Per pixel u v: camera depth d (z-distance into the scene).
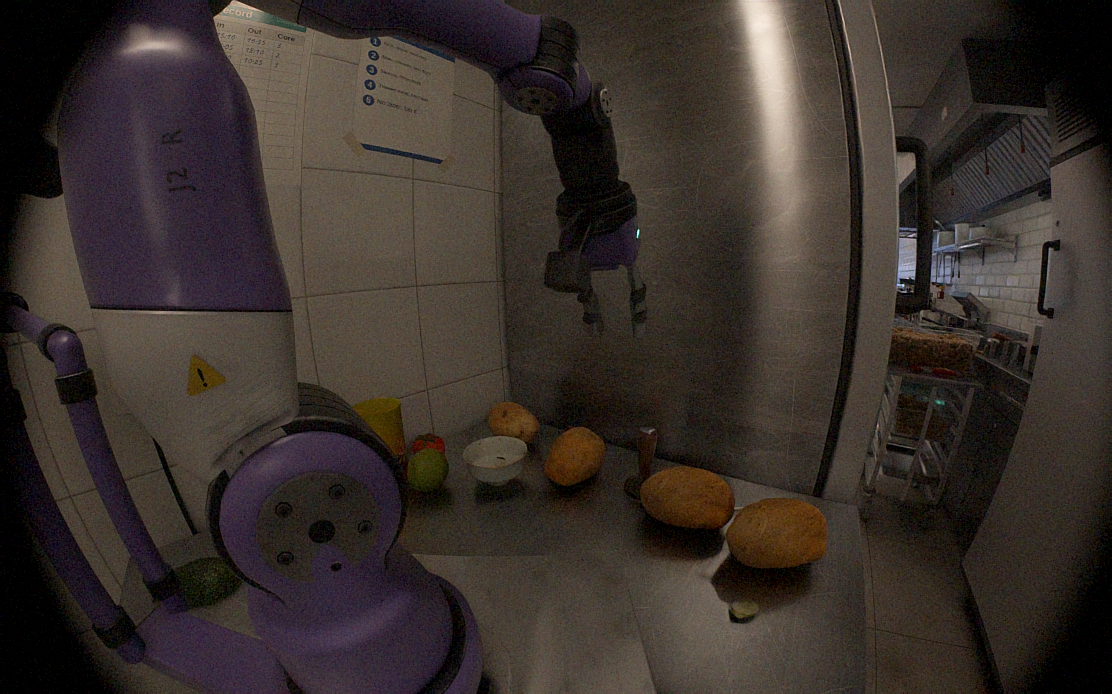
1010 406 0.807
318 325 0.456
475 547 0.363
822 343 0.391
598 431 0.651
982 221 1.762
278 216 0.381
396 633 0.104
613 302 0.578
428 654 0.119
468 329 0.699
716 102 0.402
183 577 0.203
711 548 0.347
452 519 0.411
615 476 0.514
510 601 0.272
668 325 0.526
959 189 1.757
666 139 0.461
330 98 0.396
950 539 1.047
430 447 0.537
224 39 0.244
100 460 0.094
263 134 0.334
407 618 0.110
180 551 0.256
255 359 0.078
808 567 0.292
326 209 0.437
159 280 0.054
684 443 0.545
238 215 0.072
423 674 0.114
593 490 0.480
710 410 0.508
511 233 0.693
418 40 0.124
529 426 0.594
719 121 0.408
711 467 0.521
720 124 0.408
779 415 0.442
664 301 0.522
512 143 0.645
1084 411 0.371
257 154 0.080
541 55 0.153
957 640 0.606
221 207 0.066
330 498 0.092
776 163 0.378
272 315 0.085
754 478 0.479
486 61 0.148
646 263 0.527
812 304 0.391
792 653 0.202
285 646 0.081
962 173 1.593
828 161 0.337
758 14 0.326
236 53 0.265
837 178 0.336
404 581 0.122
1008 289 1.460
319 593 0.088
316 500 0.088
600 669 0.204
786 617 0.239
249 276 0.077
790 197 0.379
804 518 0.286
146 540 0.112
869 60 0.266
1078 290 0.408
